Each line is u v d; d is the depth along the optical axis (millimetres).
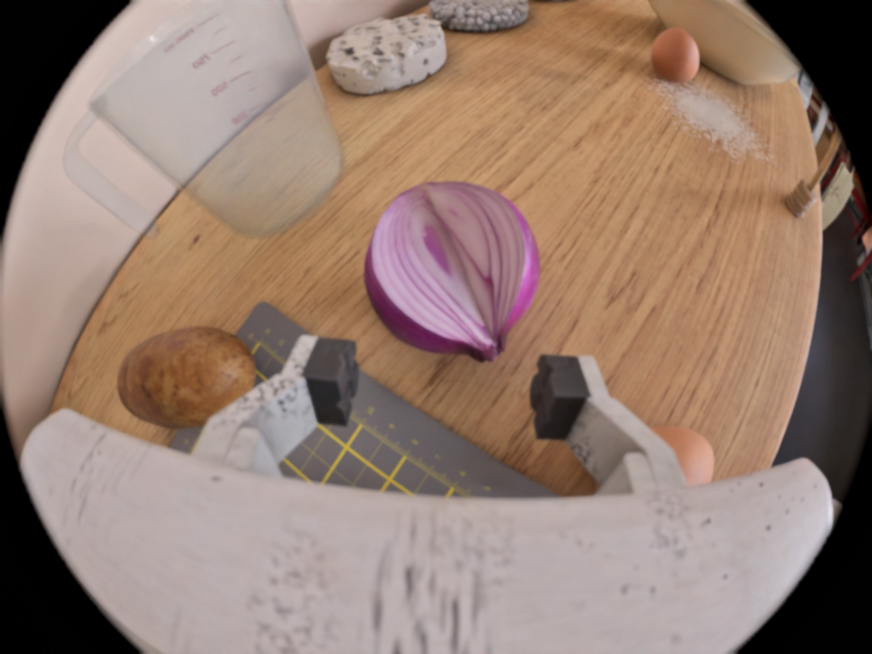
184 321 204
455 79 247
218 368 134
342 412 88
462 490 147
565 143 209
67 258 194
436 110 235
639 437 69
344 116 248
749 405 139
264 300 199
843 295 904
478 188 135
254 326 190
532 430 155
